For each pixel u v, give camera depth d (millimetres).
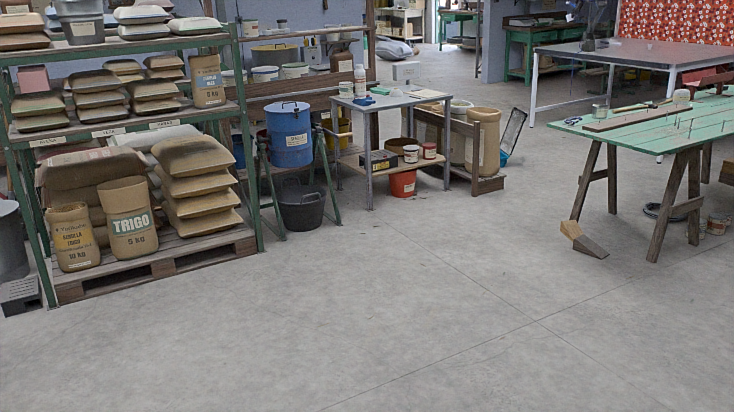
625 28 6545
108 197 3296
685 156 3272
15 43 2833
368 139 4200
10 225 3467
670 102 4040
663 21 6129
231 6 6729
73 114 3402
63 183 3413
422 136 5796
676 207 3343
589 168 3830
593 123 3511
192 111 3337
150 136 4100
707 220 3804
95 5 2967
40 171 3581
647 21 6290
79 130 3047
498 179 4653
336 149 4708
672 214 3346
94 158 3570
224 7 6665
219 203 3708
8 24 2806
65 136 3024
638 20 6381
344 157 4778
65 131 3016
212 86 3358
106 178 3522
